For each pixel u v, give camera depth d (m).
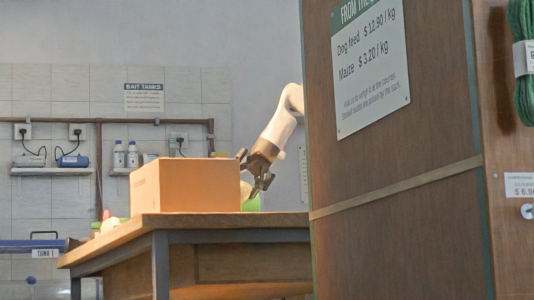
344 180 2.924
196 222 3.242
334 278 2.968
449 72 2.408
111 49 6.954
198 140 6.938
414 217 2.544
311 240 3.126
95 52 6.929
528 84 2.225
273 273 3.340
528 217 2.246
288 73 7.169
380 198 2.715
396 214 2.631
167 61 7.015
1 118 6.660
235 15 7.173
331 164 3.009
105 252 3.908
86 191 6.727
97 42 6.944
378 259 2.716
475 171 2.293
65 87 6.830
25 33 6.860
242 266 3.325
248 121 7.046
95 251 3.889
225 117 7.006
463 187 2.338
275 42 7.193
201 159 3.398
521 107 2.236
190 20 7.102
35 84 6.795
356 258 2.839
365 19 2.820
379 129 2.731
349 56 2.908
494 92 2.289
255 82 7.109
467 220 2.318
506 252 2.223
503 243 2.226
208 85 7.025
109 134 6.828
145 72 6.956
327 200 3.028
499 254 2.219
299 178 7.040
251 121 7.050
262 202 6.334
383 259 2.690
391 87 2.669
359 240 2.824
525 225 2.244
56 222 6.652
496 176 2.250
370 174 2.773
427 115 2.498
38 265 6.579
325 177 3.046
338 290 2.941
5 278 6.524
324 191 3.050
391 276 2.647
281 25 7.226
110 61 6.937
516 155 2.271
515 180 2.259
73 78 6.852
